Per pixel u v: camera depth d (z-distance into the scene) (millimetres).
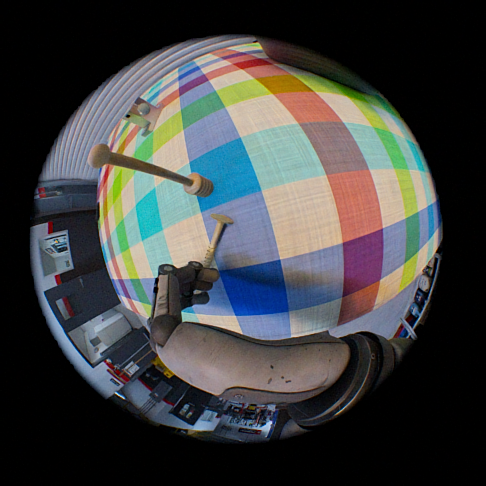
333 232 90
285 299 114
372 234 74
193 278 79
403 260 52
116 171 186
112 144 203
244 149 101
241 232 117
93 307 977
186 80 90
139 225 166
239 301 131
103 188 231
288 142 87
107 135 360
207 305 147
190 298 88
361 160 63
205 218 125
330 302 99
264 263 115
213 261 131
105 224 239
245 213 113
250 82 72
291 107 73
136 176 155
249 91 79
